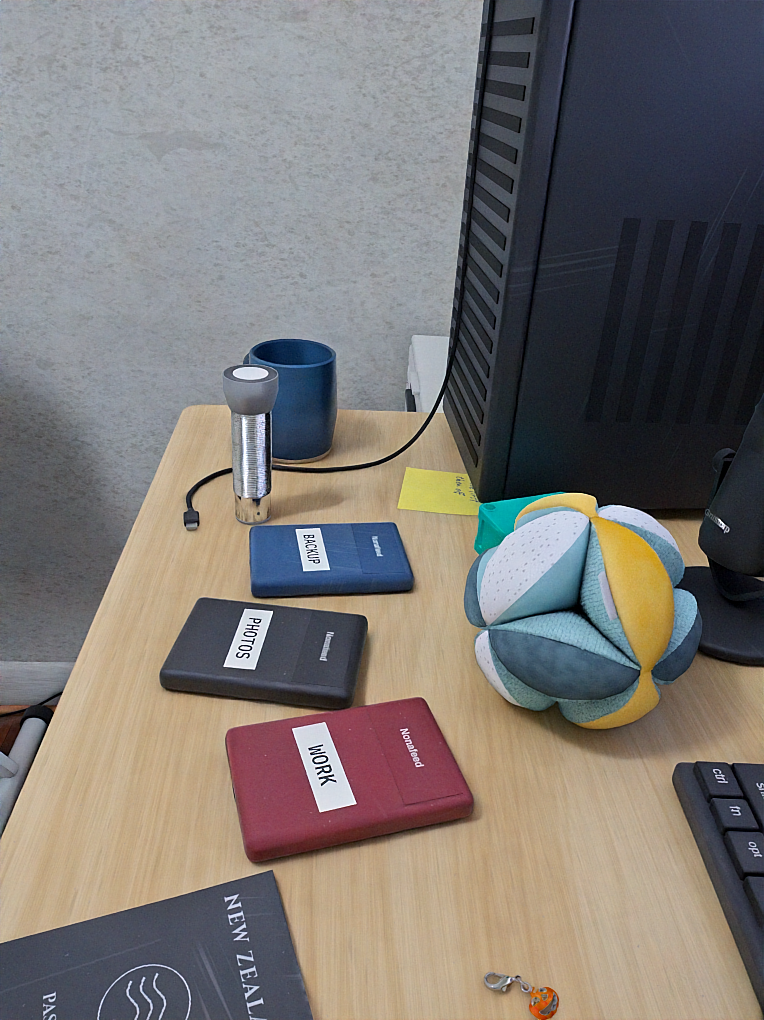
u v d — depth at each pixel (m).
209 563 0.588
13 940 0.332
